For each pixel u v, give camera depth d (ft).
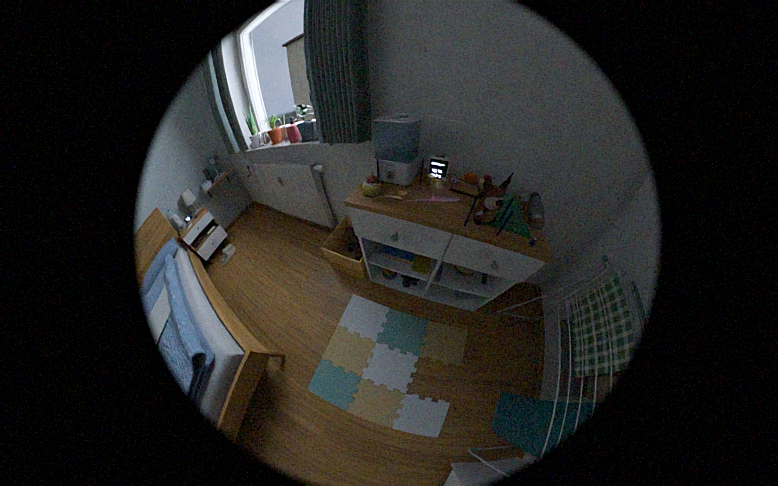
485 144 1.833
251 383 1.331
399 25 0.874
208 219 3.201
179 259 1.916
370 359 2.658
